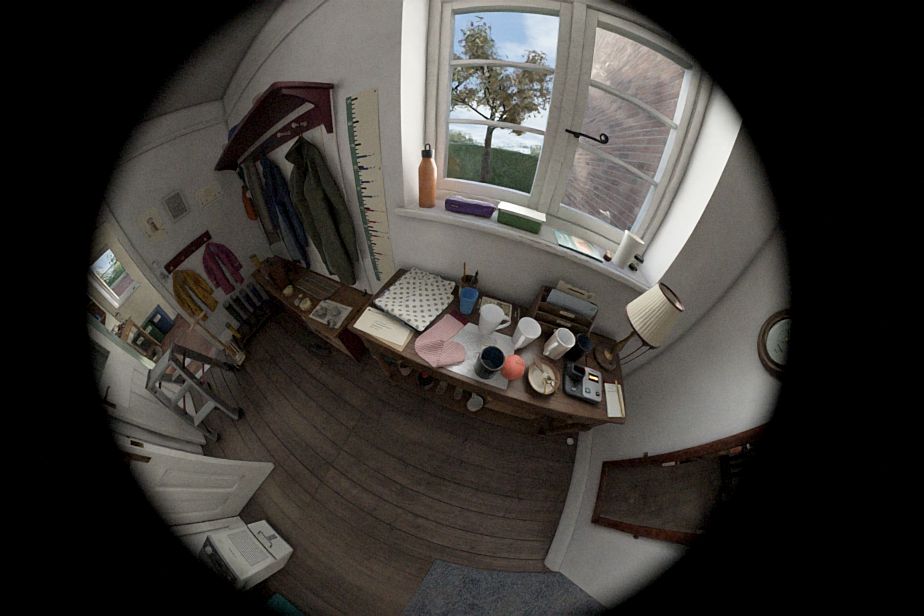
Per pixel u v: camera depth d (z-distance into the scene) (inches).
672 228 11.67
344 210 27.30
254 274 55.38
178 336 41.30
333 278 52.48
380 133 18.68
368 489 28.13
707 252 7.21
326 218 29.12
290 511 17.66
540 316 24.58
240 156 27.21
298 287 50.19
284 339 55.54
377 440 37.71
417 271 34.35
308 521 17.40
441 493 29.04
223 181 29.48
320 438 35.32
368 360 53.83
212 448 19.03
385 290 30.76
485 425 41.65
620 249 17.91
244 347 45.81
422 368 26.09
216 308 42.29
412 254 33.24
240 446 24.96
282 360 49.60
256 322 55.41
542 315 24.29
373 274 42.76
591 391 17.84
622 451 19.03
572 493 23.33
